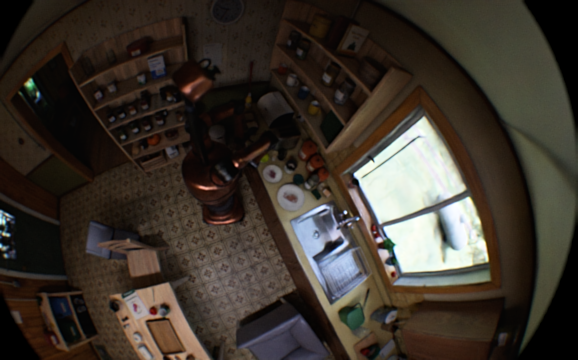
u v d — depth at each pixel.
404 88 0.706
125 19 0.585
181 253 1.811
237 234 2.096
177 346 0.802
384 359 0.881
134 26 0.694
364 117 0.880
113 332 0.914
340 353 1.183
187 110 0.568
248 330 1.226
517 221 0.215
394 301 1.101
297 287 1.795
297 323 1.195
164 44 0.917
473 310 0.322
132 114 1.221
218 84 1.768
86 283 1.083
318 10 0.919
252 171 1.902
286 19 1.015
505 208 0.296
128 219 1.763
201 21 1.002
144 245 1.185
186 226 1.973
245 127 1.689
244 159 0.856
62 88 1.151
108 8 0.393
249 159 0.887
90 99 0.781
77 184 1.542
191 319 1.459
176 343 0.815
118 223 1.687
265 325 1.224
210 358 0.836
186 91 0.442
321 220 1.658
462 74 0.376
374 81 0.717
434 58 0.471
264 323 1.271
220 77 1.691
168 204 2.024
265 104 1.752
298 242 1.340
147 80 1.093
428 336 0.448
